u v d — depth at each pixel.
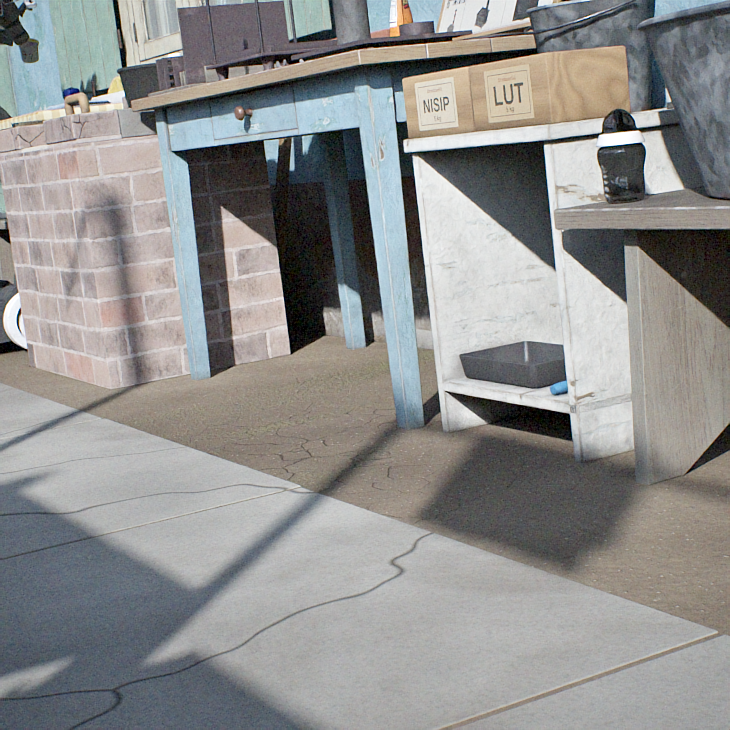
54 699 1.597
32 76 6.367
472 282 2.736
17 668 1.711
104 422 3.279
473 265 2.734
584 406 2.374
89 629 1.825
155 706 1.541
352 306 3.936
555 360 2.537
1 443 3.172
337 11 3.057
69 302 3.936
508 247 2.769
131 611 1.878
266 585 1.920
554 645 1.580
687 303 2.207
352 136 3.955
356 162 3.961
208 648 1.703
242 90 3.159
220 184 3.856
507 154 2.751
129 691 1.594
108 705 1.560
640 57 2.623
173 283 3.815
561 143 2.311
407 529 2.108
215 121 3.373
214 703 1.530
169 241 3.801
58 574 2.090
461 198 2.710
